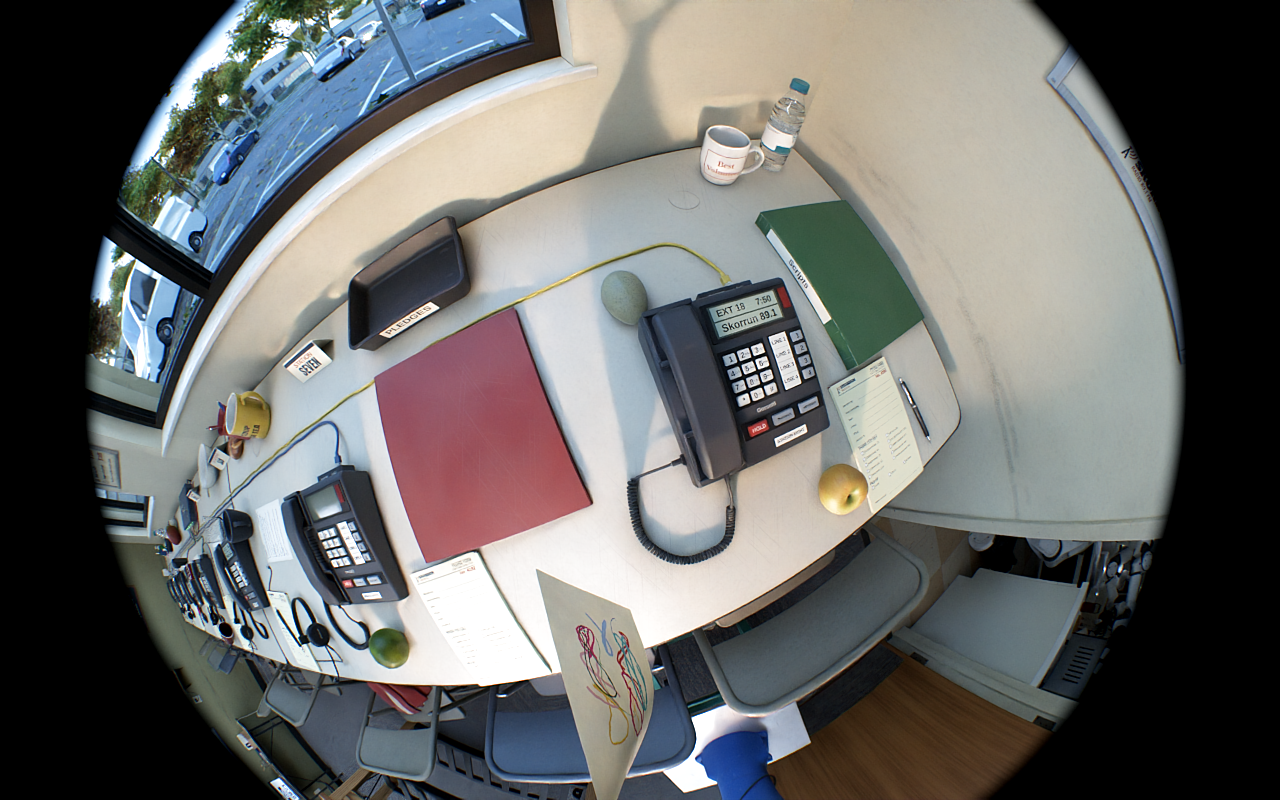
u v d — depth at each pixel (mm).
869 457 379
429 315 430
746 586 348
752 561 356
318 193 265
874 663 760
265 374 439
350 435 388
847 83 360
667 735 316
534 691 855
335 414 396
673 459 389
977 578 764
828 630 381
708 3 231
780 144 440
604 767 83
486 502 354
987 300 329
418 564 346
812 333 430
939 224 372
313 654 256
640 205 482
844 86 373
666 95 413
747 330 362
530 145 422
